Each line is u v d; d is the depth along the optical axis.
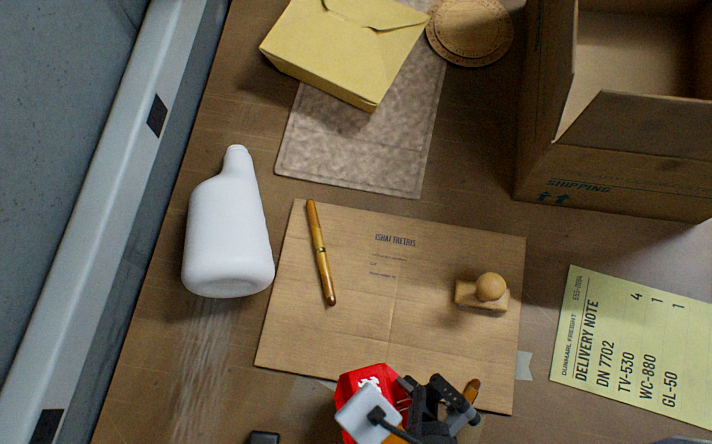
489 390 0.634
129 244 0.654
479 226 0.703
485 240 0.691
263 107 0.761
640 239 0.696
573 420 0.629
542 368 0.647
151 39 0.565
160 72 0.559
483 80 0.772
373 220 0.701
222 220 0.616
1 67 0.418
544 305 0.670
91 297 0.503
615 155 0.565
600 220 0.704
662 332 0.658
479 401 0.630
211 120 0.755
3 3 0.412
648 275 0.681
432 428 0.469
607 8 0.793
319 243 0.678
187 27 0.604
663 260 0.687
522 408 0.633
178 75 0.601
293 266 0.682
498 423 0.628
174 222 0.708
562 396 0.637
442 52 0.775
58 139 0.493
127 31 0.576
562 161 0.594
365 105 0.712
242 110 0.759
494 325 0.657
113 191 0.513
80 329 0.495
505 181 0.723
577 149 0.565
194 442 0.624
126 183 0.529
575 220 0.705
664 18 0.796
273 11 0.811
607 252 0.691
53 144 0.488
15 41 0.427
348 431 0.402
